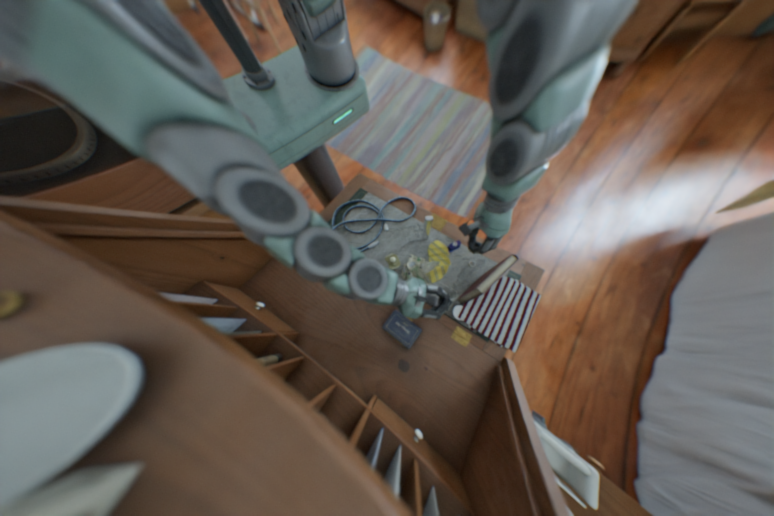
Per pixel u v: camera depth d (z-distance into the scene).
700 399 0.944
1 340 0.203
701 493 0.879
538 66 0.189
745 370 0.949
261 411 0.177
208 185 0.182
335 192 0.870
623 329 1.192
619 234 1.399
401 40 2.171
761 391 0.897
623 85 1.840
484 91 1.932
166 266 0.381
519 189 0.270
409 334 0.445
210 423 0.176
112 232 0.317
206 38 2.081
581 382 1.099
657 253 1.347
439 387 0.423
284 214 0.202
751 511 0.823
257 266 0.513
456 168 1.640
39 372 0.188
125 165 0.476
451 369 0.435
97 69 0.166
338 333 0.464
